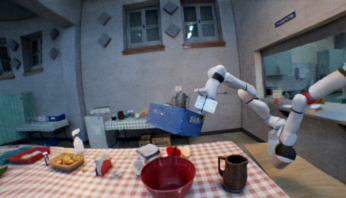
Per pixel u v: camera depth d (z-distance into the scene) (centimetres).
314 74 305.1
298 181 59.5
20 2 171.0
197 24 324.1
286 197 45.7
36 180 64.6
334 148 100.5
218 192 58.9
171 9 288.2
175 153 95.9
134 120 238.9
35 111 323.7
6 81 314.7
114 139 307.5
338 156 97.9
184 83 312.5
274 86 293.2
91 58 307.7
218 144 113.9
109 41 303.4
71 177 72.2
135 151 113.6
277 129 89.4
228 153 96.2
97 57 307.5
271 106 169.8
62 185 62.8
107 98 317.5
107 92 316.0
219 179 68.7
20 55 306.0
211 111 60.6
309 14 111.2
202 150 106.3
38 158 89.5
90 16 296.2
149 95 315.9
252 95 78.3
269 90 292.9
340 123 78.8
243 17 254.0
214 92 64.0
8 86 316.4
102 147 270.3
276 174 70.7
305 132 135.3
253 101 86.8
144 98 316.7
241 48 287.4
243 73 293.8
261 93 248.6
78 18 286.2
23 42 309.1
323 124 110.8
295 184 58.1
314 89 45.1
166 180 70.2
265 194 50.8
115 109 320.0
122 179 74.4
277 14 157.9
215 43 299.0
